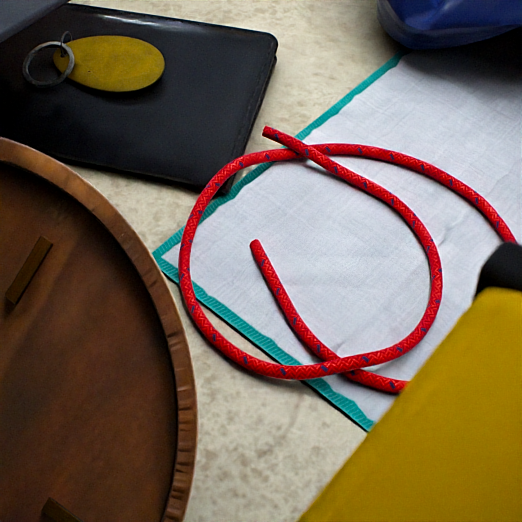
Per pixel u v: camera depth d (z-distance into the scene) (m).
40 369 0.287
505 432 0.130
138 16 0.491
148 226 0.416
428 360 0.139
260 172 0.437
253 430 0.352
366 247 0.410
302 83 0.482
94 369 0.289
